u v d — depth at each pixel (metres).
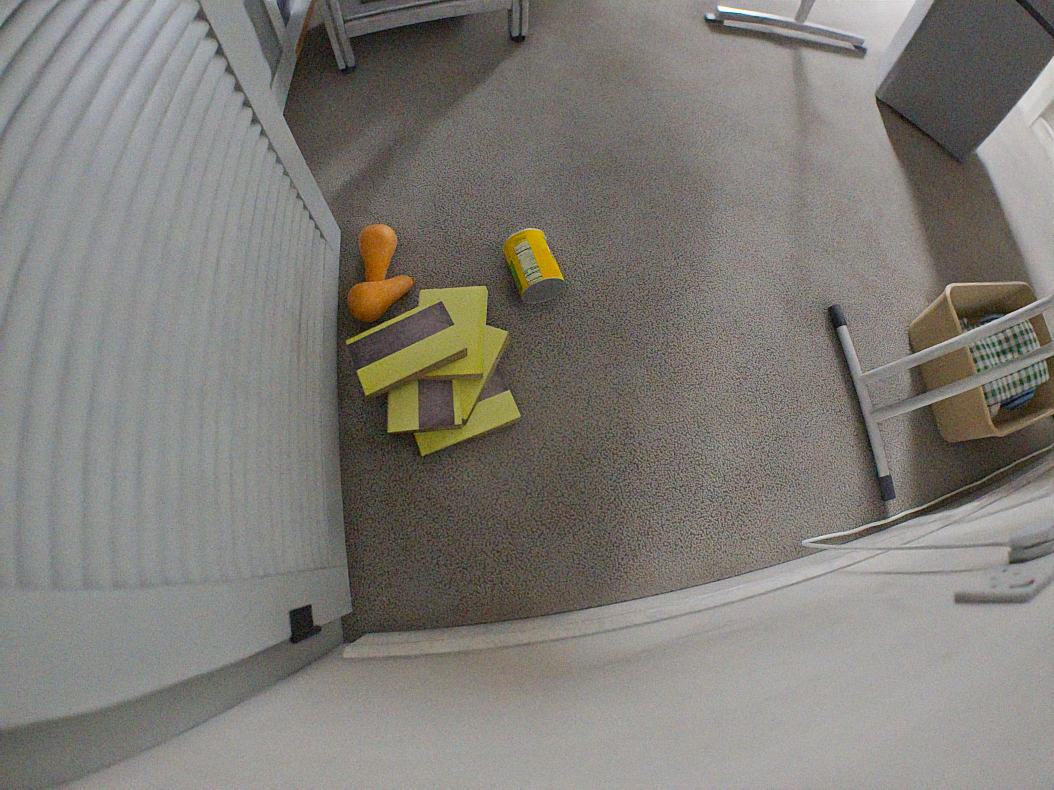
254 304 0.484
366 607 0.647
